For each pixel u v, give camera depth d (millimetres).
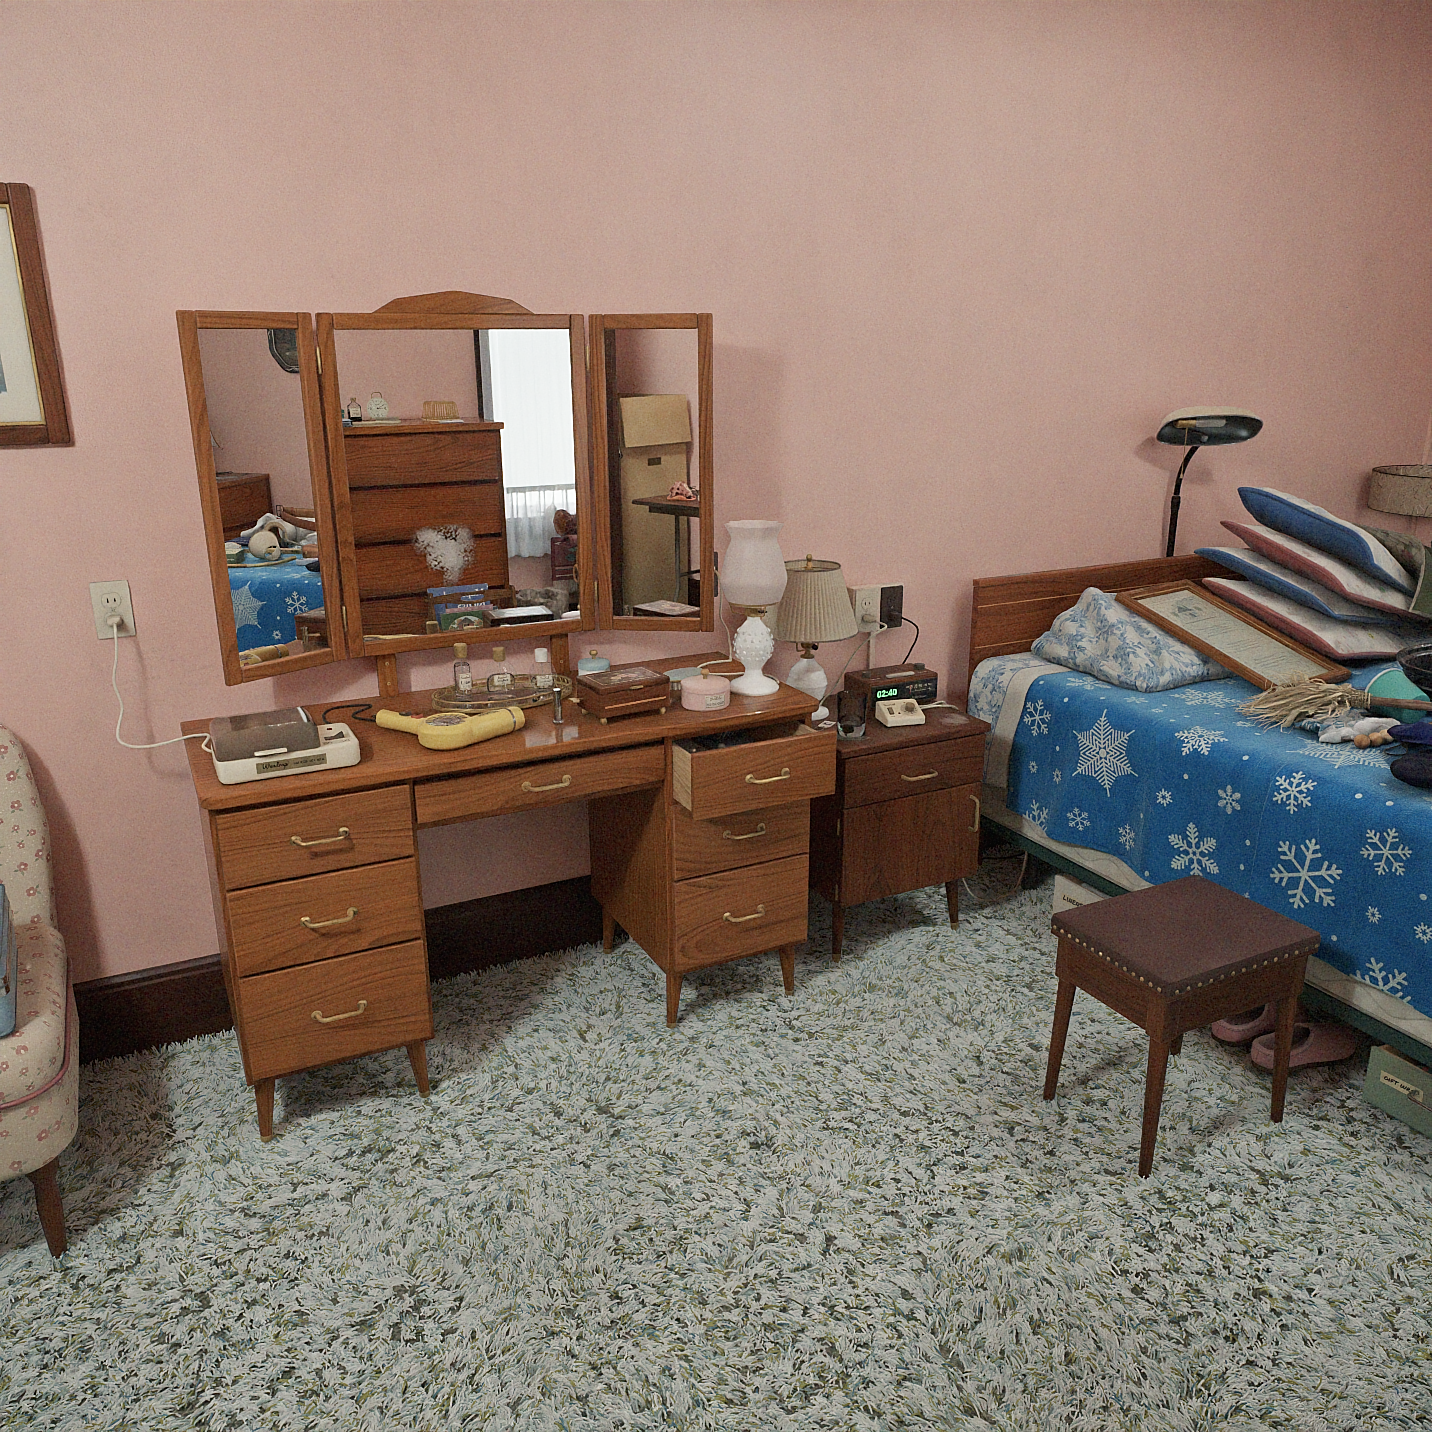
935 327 3032
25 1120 1868
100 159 2138
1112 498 3461
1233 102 3276
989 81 2914
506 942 2920
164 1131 2335
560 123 2482
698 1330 1850
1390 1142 2279
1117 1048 2586
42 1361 1811
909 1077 2499
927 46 2814
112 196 2161
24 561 2251
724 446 2851
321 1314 1886
